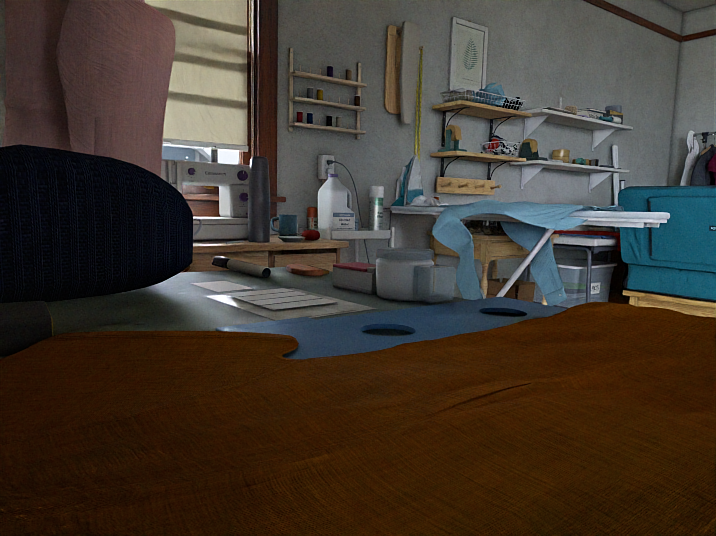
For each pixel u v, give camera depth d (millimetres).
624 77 4183
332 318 440
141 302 532
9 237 476
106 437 198
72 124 715
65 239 516
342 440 199
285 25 2456
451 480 165
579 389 267
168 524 140
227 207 2063
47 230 502
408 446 184
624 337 376
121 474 164
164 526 139
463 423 202
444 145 3080
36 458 175
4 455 178
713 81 4460
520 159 3188
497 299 549
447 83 3088
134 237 574
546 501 154
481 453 182
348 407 230
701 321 405
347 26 2652
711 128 4489
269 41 2399
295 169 2567
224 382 269
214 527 140
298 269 761
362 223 2837
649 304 2931
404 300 570
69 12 703
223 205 2094
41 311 365
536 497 156
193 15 2224
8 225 475
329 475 165
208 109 2301
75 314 470
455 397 239
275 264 1971
